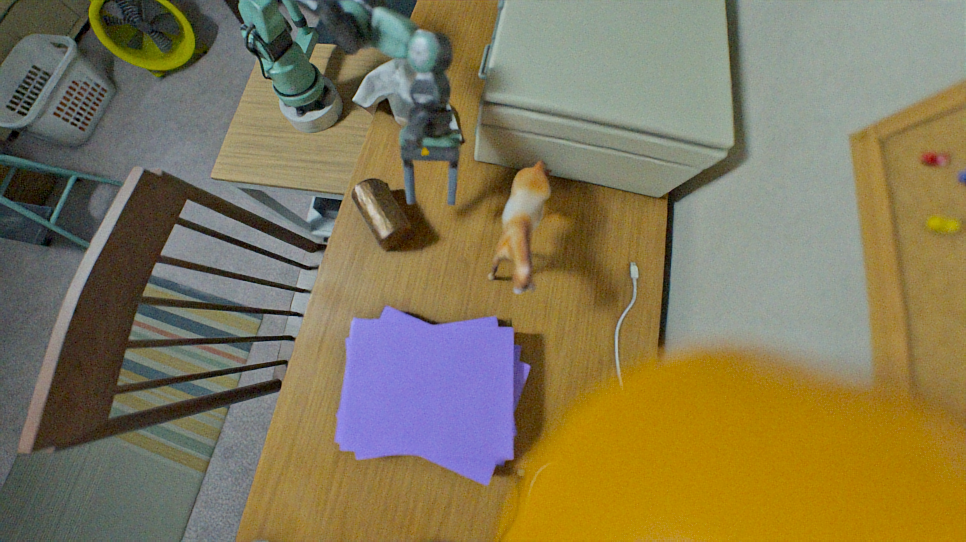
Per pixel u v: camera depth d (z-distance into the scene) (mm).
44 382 308
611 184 483
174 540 997
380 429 370
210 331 1174
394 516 393
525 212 364
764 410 52
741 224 370
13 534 1000
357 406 377
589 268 470
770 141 349
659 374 71
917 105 208
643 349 440
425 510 394
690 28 381
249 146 695
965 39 197
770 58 370
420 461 409
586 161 439
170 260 436
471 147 523
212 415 1098
